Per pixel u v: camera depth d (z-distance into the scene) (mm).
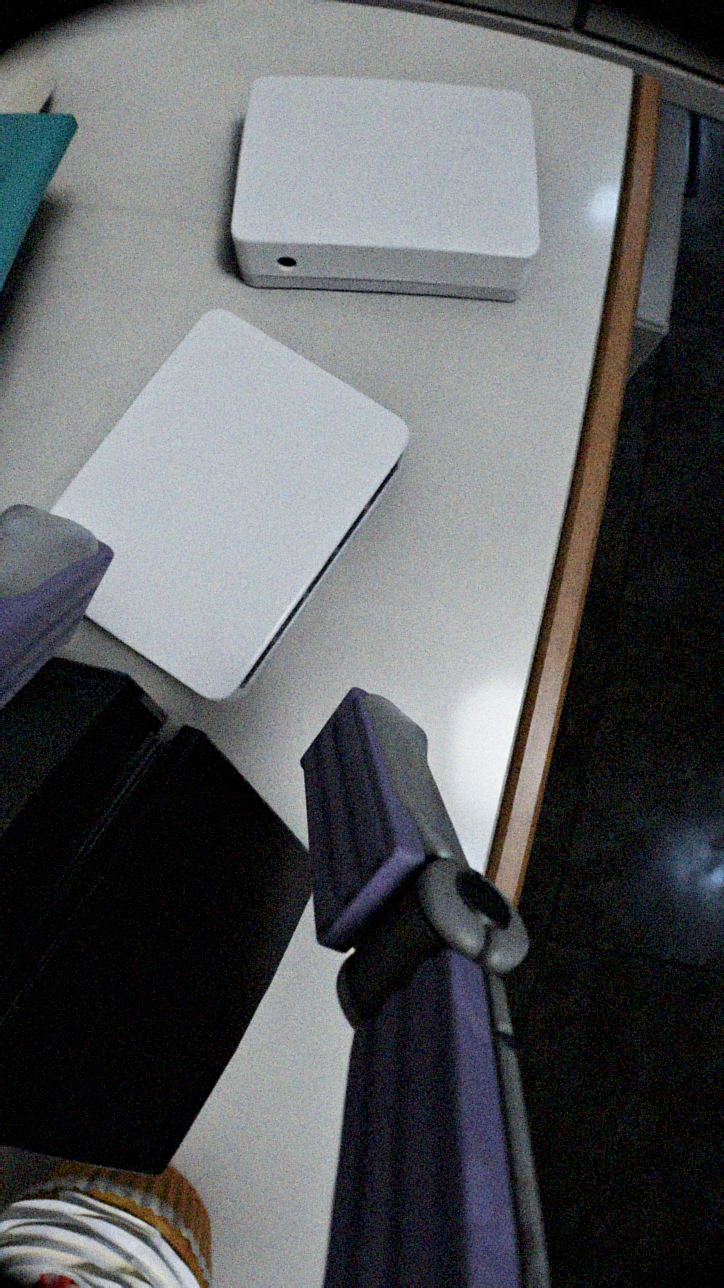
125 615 159
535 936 1051
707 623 1108
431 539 186
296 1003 173
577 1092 1025
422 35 205
